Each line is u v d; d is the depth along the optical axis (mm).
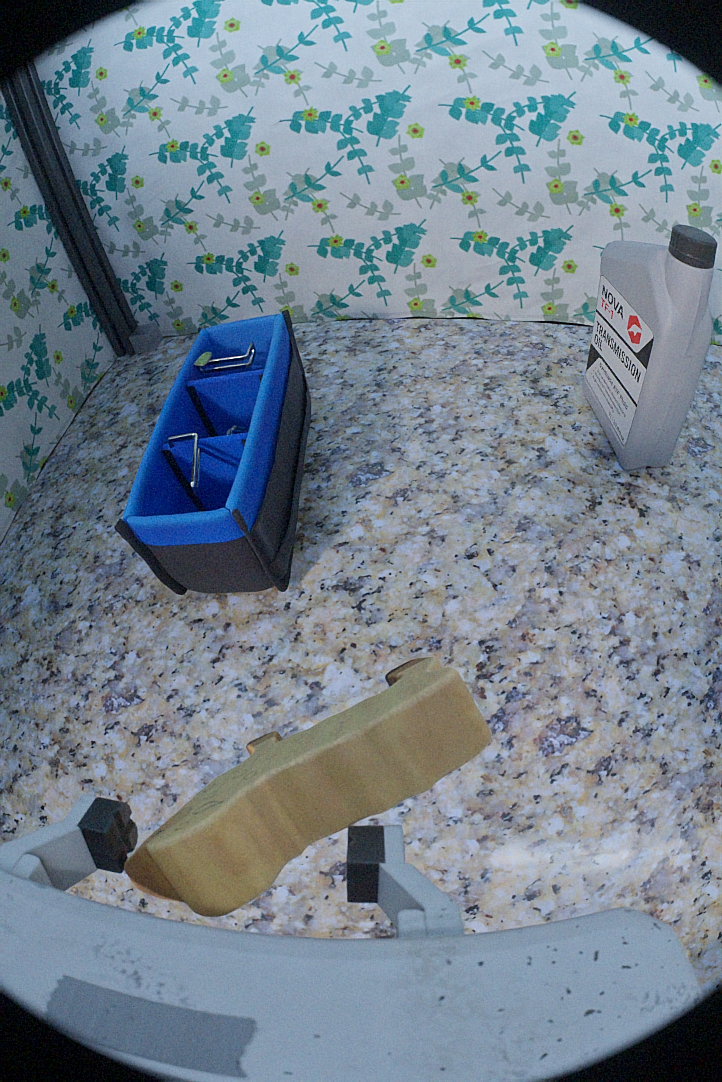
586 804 316
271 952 70
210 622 454
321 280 661
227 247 631
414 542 474
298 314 717
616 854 288
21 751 394
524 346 625
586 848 296
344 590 455
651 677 362
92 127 457
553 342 625
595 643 389
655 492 465
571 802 320
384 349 656
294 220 586
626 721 347
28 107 379
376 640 423
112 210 579
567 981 58
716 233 459
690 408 527
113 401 694
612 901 266
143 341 741
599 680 371
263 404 419
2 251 478
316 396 616
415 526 484
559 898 278
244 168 525
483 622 418
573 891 279
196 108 446
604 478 484
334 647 425
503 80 381
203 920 298
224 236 616
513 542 458
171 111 449
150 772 376
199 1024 51
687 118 345
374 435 561
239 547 386
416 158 493
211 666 429
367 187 535
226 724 396
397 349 652
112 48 353
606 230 515
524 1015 53
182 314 738
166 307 728
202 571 414
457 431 548
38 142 431
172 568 414
